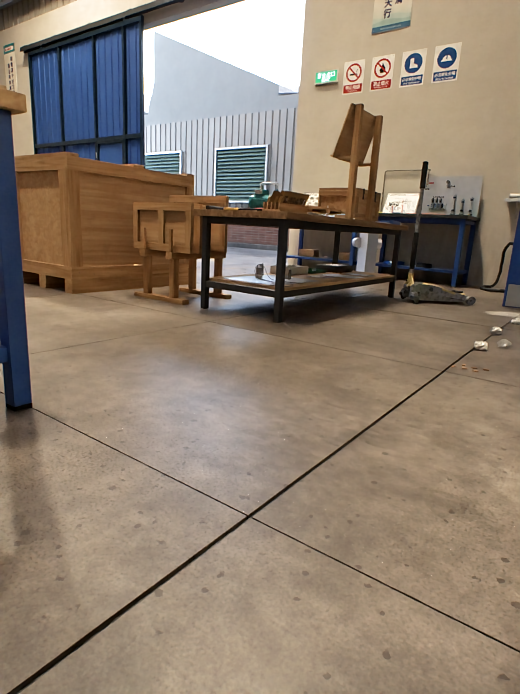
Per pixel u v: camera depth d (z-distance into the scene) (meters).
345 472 1.032
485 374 1.862
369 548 0.785
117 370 1.651
